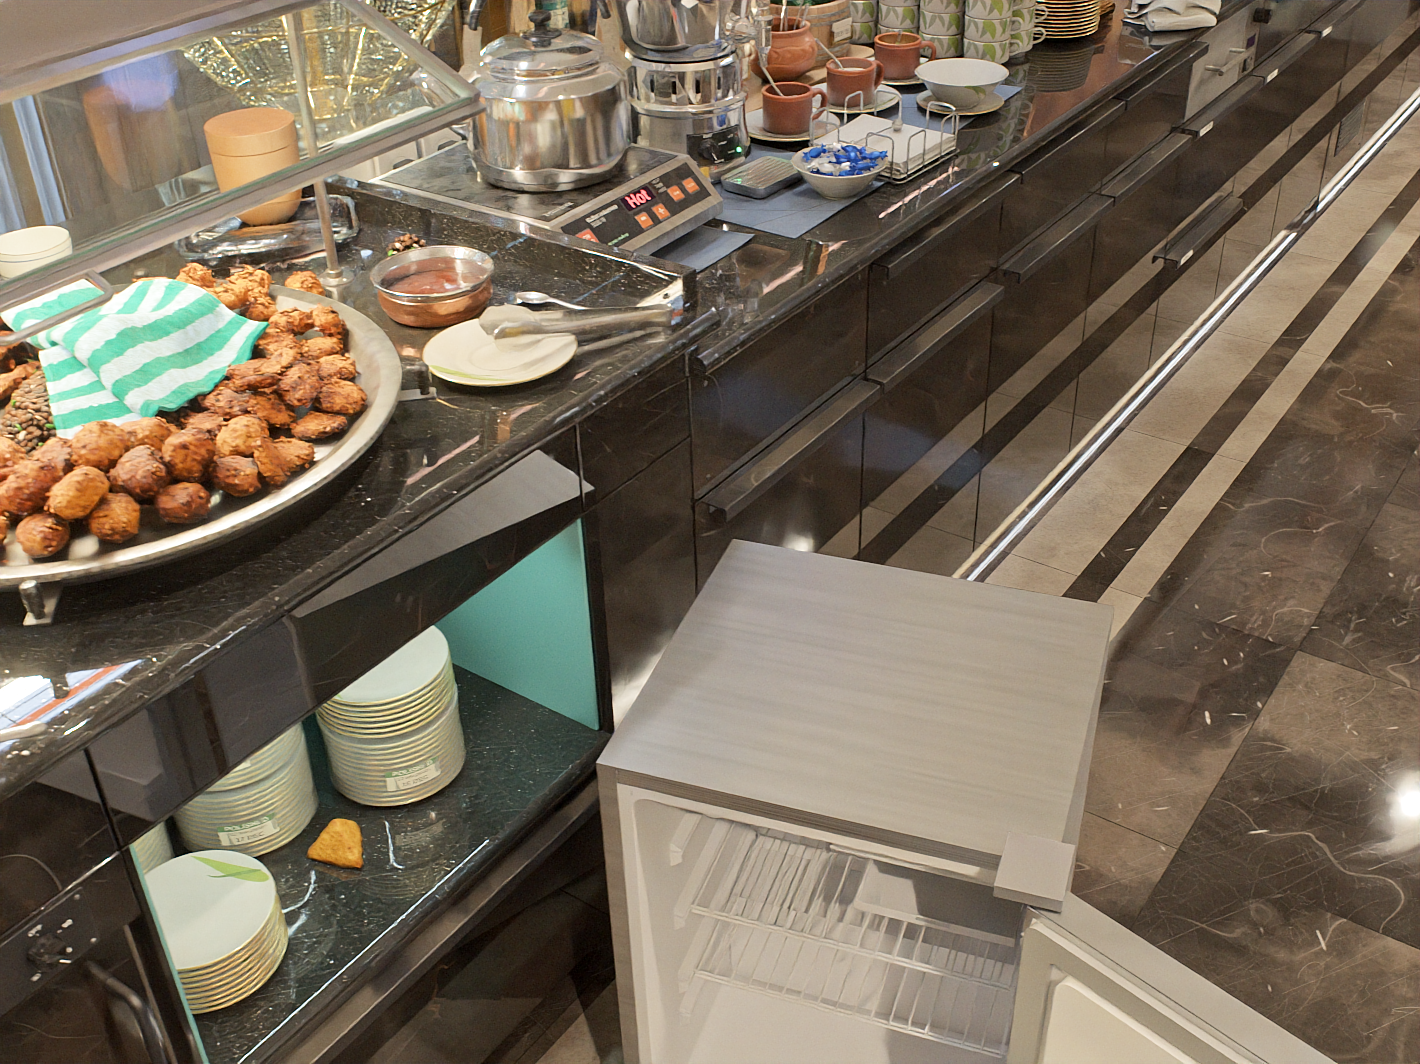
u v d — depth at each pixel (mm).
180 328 1584
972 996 1939
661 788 1517
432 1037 1847
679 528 1965
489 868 1838
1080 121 2675
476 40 2002
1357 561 2957
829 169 2202
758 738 1553
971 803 1465
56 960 1281
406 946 1742
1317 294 3983
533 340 1694
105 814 1306
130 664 1270
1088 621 1702
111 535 1327
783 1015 2019
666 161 2127
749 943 2035
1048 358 2926
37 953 1273
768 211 2232
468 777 1889
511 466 1573
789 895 1991
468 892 1811
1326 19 3874
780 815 1479
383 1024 1752
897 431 2441
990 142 2464
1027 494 3068
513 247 1938
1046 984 1370
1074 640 1674
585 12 6584
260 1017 1586
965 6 2794
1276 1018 2058
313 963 1646
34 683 1252
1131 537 3051
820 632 1700
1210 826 2368
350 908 1712
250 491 1387
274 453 1410
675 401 1864
